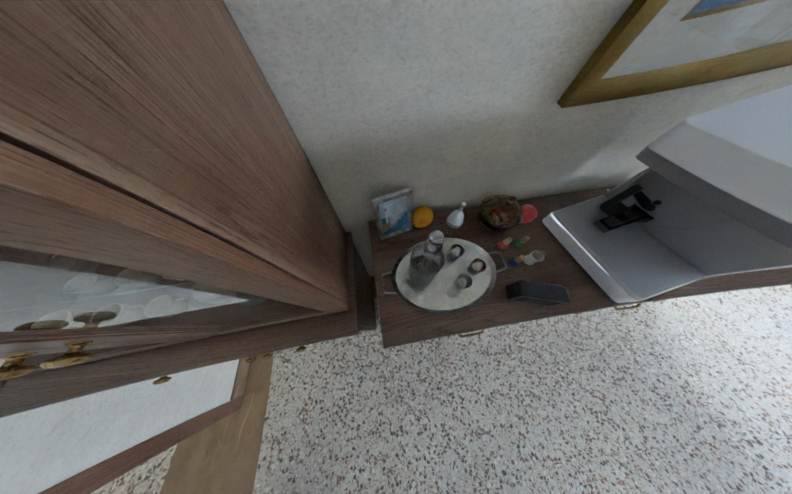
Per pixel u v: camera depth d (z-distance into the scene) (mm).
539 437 1057
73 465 607
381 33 271
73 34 107
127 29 129
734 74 420
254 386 1142
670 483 1013
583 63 357
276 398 1117
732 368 1234
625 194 532
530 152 526
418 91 341
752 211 346
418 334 508
